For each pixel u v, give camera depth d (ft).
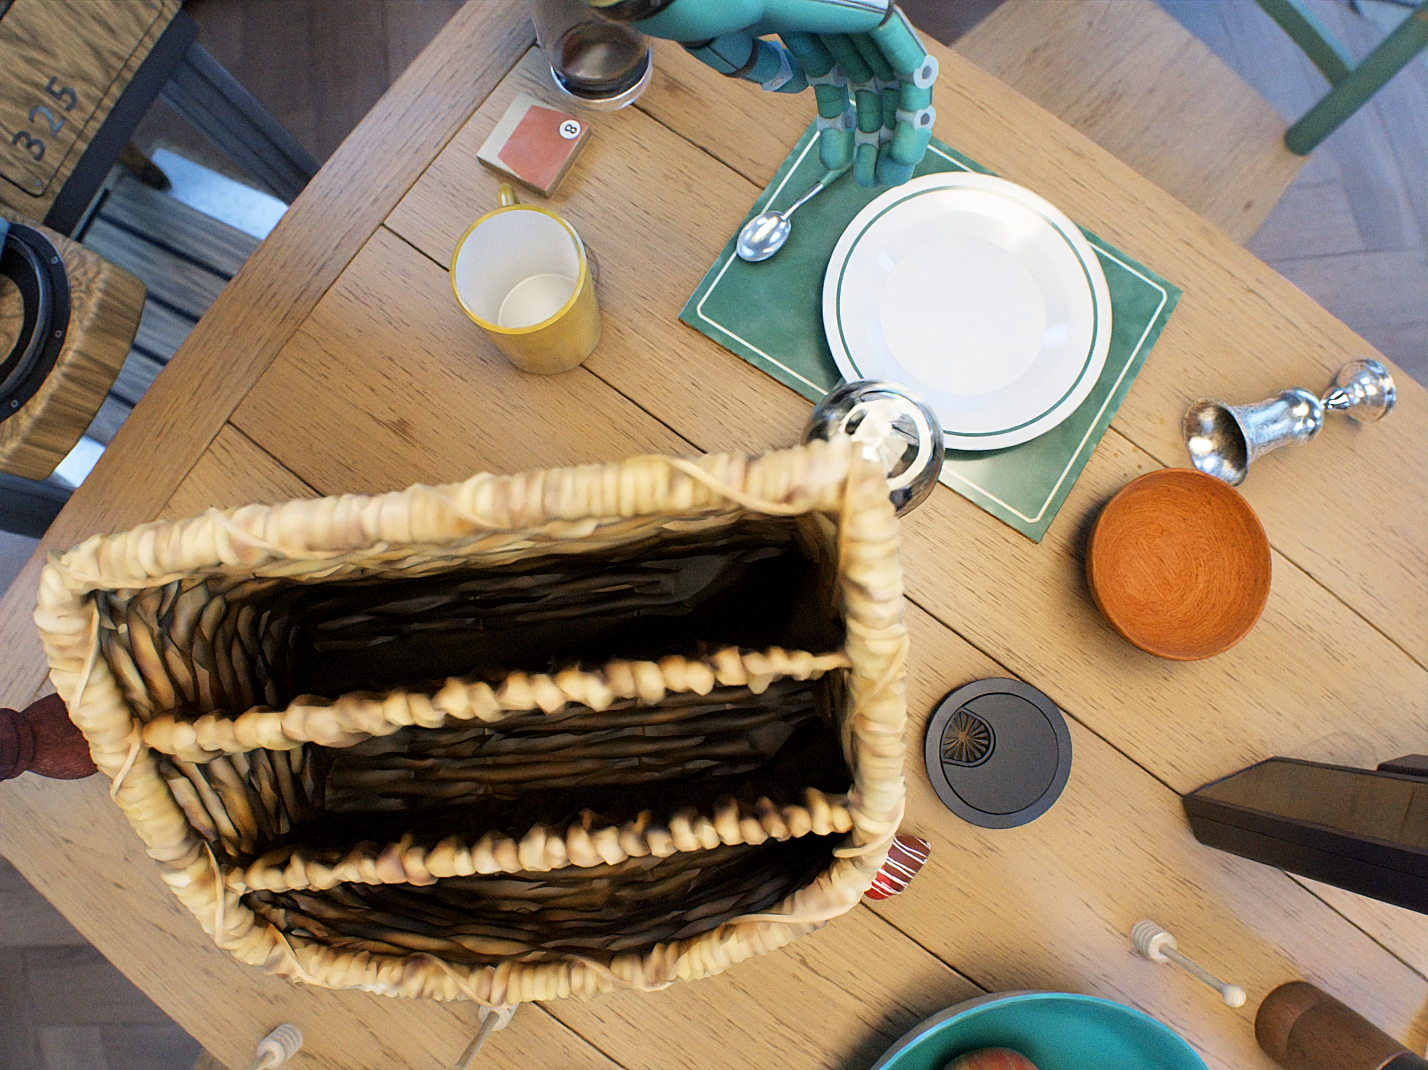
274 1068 1.629
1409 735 1.745
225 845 1.333
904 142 1.176
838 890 1.311
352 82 4.649
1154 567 1.776
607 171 1.931
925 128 1.167
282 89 4.657
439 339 1.890
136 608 1.191
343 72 4.659
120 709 1.099
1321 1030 1.492
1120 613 1.729
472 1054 1.457
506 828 1.483
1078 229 1.875
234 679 1.415
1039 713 1.699
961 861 1.737
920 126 1.162
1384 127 4.518
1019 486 1.809
